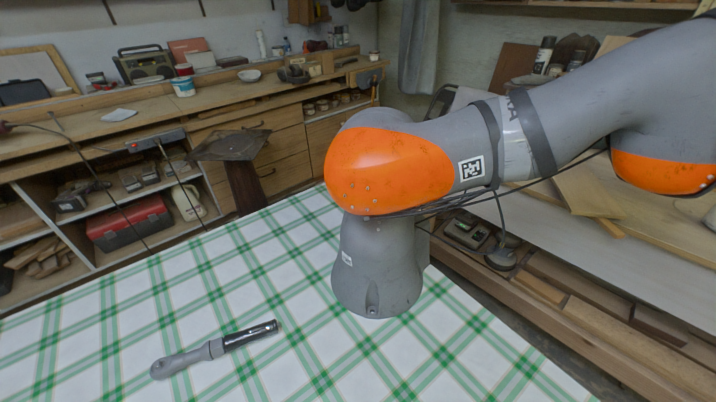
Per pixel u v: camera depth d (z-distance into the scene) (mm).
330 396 539
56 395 557
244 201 1547
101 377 580
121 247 1726
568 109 360
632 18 1447
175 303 710
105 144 1327
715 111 310
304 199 1031
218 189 1819
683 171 352
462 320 648
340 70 1902
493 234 1324
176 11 1778
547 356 1262
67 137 1176
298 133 2003
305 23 1784
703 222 704
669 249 667
